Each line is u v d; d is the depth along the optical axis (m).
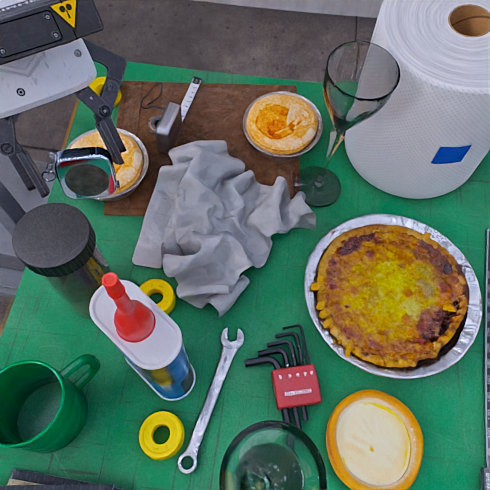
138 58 1.920
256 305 0.678
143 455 0.599
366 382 0.639
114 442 0.604
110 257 0.703
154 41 1.957
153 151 0.774
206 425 0.608
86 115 0.804
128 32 1.971
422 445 0.586
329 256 0.671
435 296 0.655
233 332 0.662
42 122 1.785
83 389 0.628
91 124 0.797
